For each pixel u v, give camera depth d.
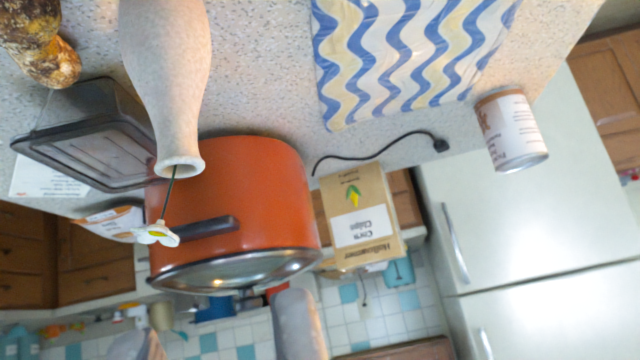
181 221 0.554
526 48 0.559
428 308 2.486
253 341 2.585
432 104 0.650
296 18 0.415
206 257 0.536
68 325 2.497
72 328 2.508
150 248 0.592
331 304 2.575
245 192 0.565
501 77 0.624
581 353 1.665
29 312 2.027
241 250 0.539
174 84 0.283
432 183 1.943
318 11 0.398
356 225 0.841
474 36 0.499
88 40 0.387
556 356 1.675
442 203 1.852
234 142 0.588
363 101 0.600
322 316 2.563
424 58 0.524
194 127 0.289
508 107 0.644
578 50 2.360
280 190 0.595
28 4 0.286
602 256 1.751
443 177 1.943
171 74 0.282
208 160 0.573
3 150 0.537
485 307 1.763
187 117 0.285
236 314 2.463
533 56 0.583
